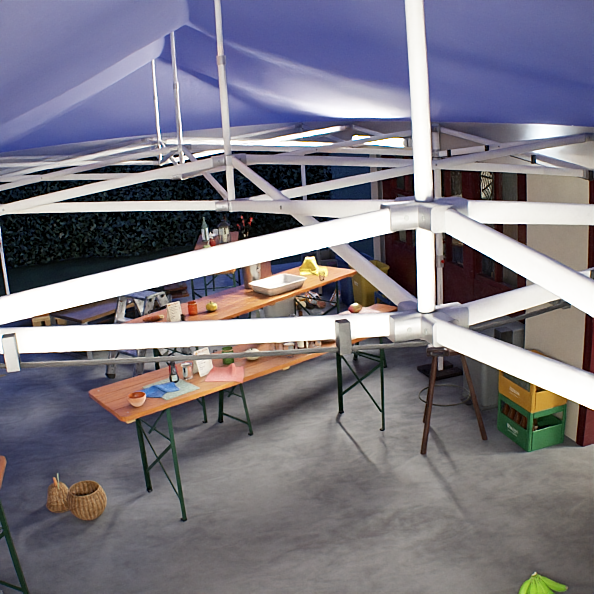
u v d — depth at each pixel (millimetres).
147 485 4160
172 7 3131
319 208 1723
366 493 4005
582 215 1289
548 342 4565
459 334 1083
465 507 3754
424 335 1198
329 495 4014
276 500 3997
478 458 4289
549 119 3635
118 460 4577
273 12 3153
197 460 4540
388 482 4108
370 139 5105
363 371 5920
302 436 4803
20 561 3416
